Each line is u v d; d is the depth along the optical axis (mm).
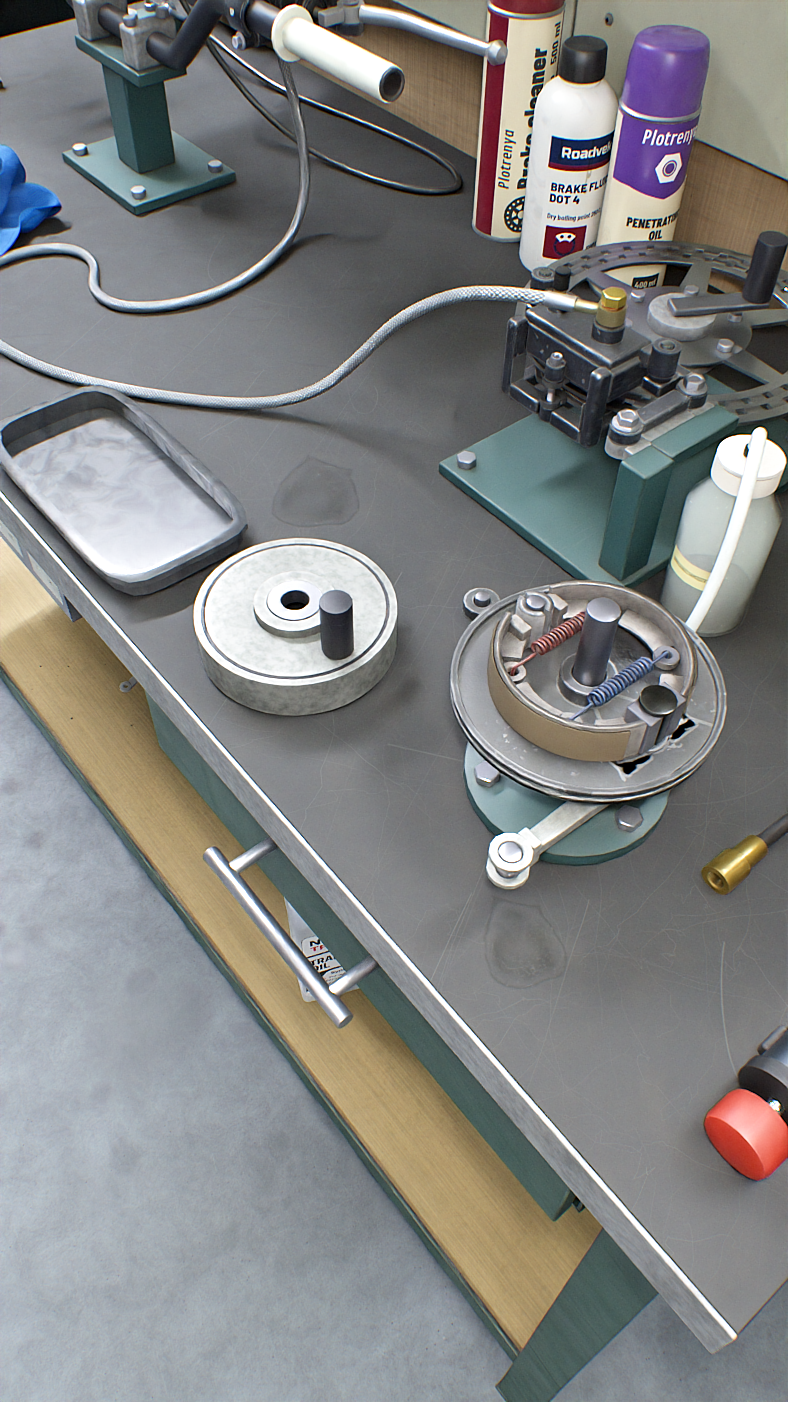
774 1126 464
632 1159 495
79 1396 1191
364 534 764
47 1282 1263
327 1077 1197
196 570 733
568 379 724
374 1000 715
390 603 675
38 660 1588
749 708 664
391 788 625
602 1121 506
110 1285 1261
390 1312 1244
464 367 894
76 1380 1201
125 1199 1321
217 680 662
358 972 658
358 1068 1204
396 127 1183
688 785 627
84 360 899
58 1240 1292
